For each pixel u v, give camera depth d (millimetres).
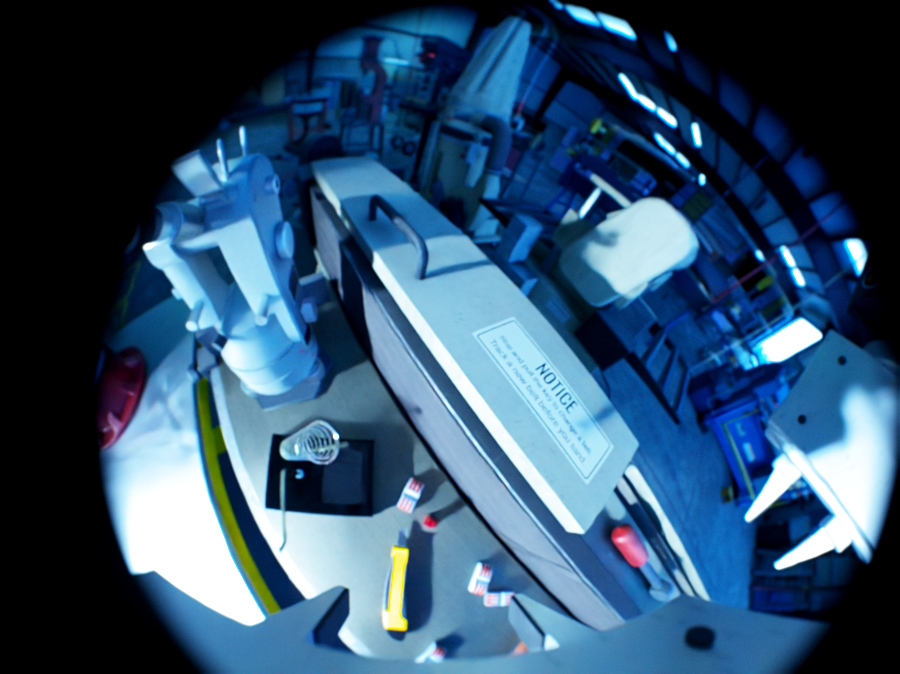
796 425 75
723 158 4144
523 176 3945
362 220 185
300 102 1052
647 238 404
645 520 225
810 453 63
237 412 195
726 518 2005
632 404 1847
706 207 5647
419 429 292
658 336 873
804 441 68
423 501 262
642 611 180
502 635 220
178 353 174
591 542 193
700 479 1963
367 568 204
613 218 432
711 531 1762
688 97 2022
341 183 201
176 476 133
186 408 168
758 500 95
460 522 268
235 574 138
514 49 466
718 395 2071
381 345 240
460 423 180
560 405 184
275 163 1411
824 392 60
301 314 184
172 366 164
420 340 193
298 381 218
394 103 4599
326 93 1138
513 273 707
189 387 177
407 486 250
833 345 54
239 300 133
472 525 272
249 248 85
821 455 56
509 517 206
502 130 877
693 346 3506
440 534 253
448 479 286
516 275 703
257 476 185
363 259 203
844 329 2139
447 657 185
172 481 127
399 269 176
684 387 789
